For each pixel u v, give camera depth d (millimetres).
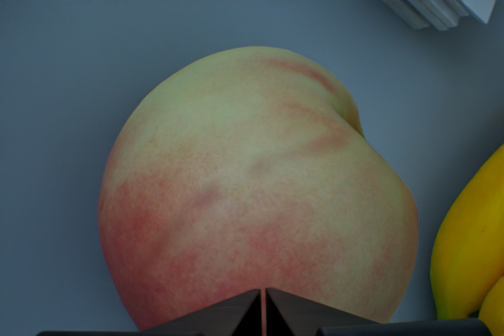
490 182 312
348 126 212
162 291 201
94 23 244
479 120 345
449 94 334
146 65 255
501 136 354
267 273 194
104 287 253
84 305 249
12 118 232
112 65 248
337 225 198
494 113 351
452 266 308
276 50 225
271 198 195
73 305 247
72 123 242
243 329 148
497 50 348
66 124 241
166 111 211
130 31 251
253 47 226
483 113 347
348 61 302
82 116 244
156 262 201
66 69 240
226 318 146
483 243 304
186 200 197
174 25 259
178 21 260
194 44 264
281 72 215
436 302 321
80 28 241
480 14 296
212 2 266
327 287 197
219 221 195
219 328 139
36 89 235
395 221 209
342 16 298
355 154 206
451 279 309
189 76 218
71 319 247
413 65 321
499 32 348
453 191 340
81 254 247
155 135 208
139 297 207
